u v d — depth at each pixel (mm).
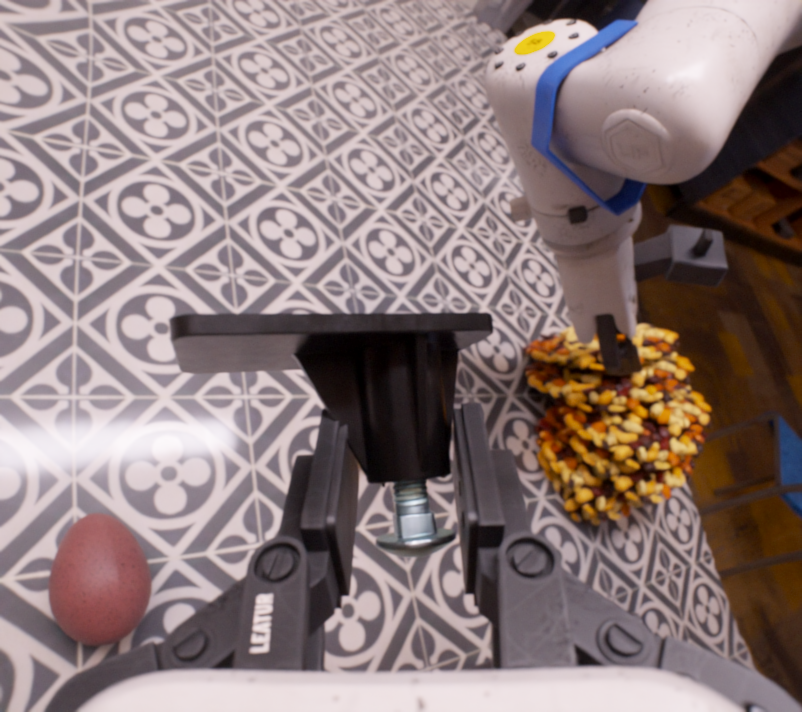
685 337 2584
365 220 602
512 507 117
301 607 95
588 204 345
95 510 346
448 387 144
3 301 365
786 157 2736
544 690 68
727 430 1929
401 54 799
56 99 454
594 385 579
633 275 410
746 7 239
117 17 531
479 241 703
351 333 117
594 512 582
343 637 398
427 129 748
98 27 512
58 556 290
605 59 255
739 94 240
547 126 284
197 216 484
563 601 93
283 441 438
